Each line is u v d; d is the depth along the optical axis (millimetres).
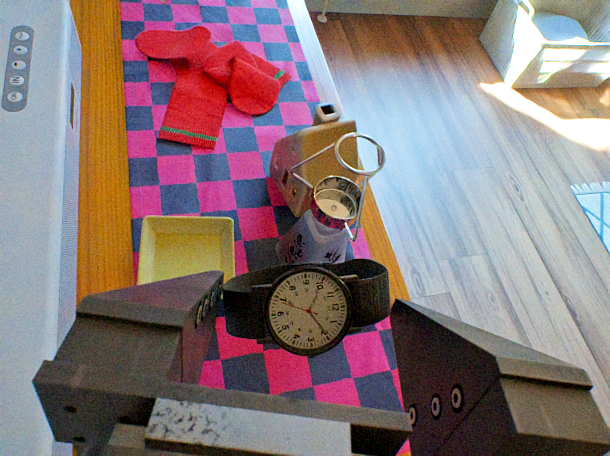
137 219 439
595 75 1960
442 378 142
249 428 87
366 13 1991
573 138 1830
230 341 396
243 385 380
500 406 108
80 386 87
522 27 1791
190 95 527
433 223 1461
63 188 373
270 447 85
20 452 270
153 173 469
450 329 142
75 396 89
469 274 1387
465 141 1692
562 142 1803
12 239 335
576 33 1959
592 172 1746
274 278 232
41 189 361
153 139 491
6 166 365
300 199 444
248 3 647
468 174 1607
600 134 1880
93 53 539
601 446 103
